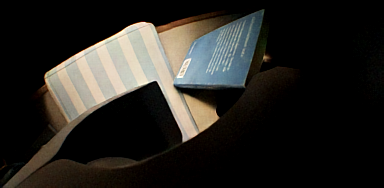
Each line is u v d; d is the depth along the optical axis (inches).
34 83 18.58
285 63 8.94
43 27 24.88
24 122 6.33
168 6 40.06
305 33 12.37
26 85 16.10
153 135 3.29
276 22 15.11
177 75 10.42
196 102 12.30
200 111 12.65
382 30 6.74
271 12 14.40
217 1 39.83
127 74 9.37
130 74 9.46
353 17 8.88
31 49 19.47
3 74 11.29
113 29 34.86
